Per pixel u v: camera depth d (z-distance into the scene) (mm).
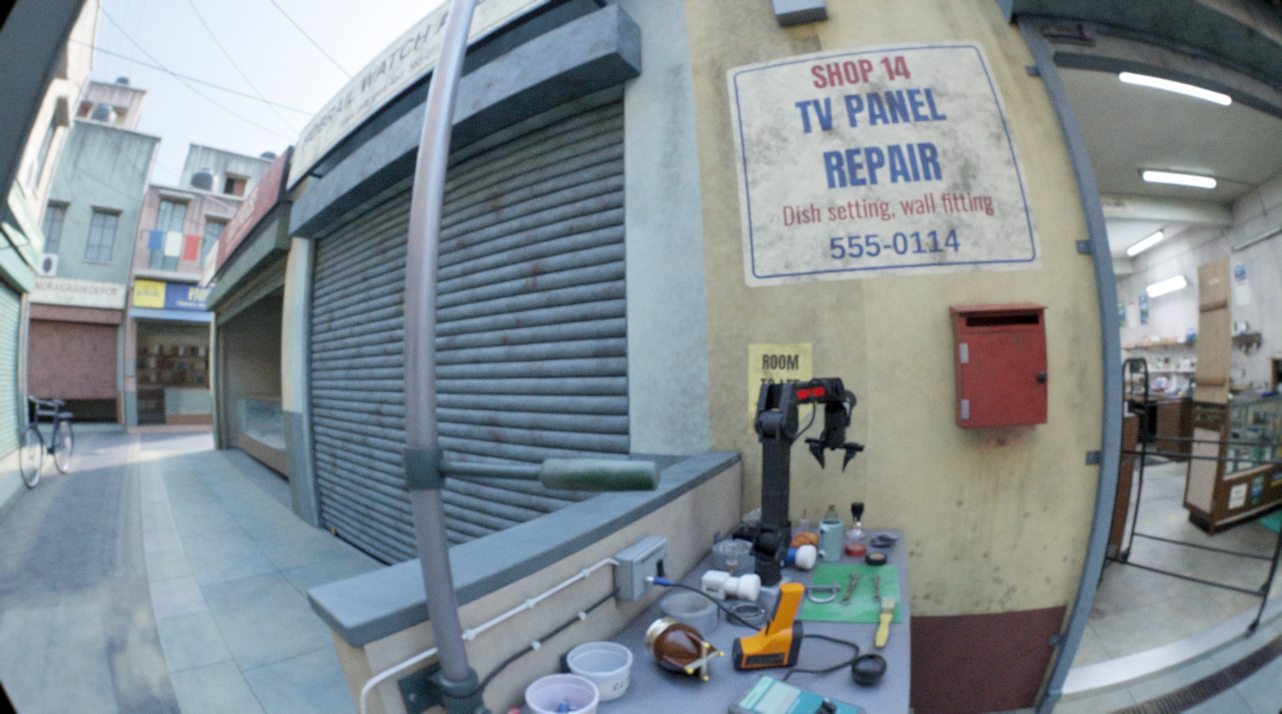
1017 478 1075
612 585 801
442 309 2361
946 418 1202
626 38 1615
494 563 583
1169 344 3422
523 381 2057
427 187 411
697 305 1590
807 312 1417
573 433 1929
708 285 1573
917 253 1251
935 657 1134
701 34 1596
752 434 1490
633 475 375
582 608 715
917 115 1229
